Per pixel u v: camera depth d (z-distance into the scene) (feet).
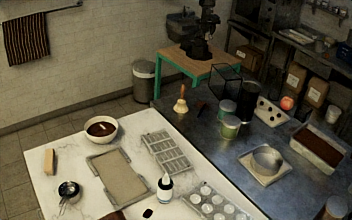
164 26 9.700
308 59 8.431
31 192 6.402
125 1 8.205
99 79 9.308
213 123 4.716
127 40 9.116
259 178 3.759
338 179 3.783
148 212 3.192
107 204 3.230
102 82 9.455
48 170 3.381
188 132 4.476
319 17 9.517
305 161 4.096
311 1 9.246
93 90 9.402
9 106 7.608
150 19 9.175
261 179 3.741
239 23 10.895
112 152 3.959
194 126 4.611
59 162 3.686
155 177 3.667
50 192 3.244
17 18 6.120
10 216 5.668
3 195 6.126
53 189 3.291
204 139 4.369
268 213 3.279
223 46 12.216
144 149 4.081
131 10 8.531
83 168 3.656
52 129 8.498
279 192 3.570
